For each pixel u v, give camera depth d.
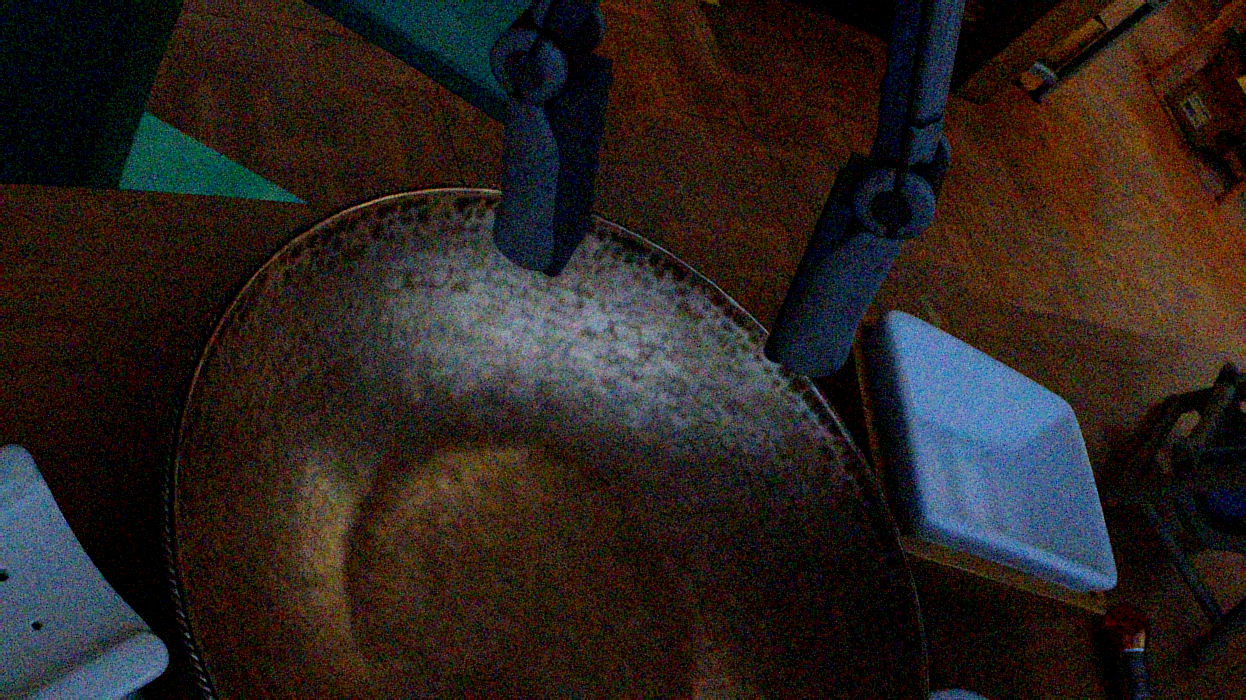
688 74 1.767
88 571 0.173
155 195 0.245
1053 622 0.454
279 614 0.221
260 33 1.170
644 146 1.601
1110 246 2.844
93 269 0.227
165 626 0.213
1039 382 0.535
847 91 2.145
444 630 0.259
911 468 0.340
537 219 0.165
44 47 0.565
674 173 1.625
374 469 0.260
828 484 0.332
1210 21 6.113
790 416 0.331
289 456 0.234
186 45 1.088
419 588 0.258
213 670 0.183
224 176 1.055
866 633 0.321
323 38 1.238
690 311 0.317
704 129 1.730
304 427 0.240
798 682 0.315
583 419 0.310
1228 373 0.589
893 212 0.148
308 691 0.219
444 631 0.259
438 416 0.278
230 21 1.144
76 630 0.167
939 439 0.404
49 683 0.155
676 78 1.737
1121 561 0.520
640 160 1.580
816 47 2.138
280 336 0.228
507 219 0.167
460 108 1.360
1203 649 0.528
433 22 0.367
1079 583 0.393
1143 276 2.934
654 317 0.315
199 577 0.192
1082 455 0.425
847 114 2.100
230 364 0.210
